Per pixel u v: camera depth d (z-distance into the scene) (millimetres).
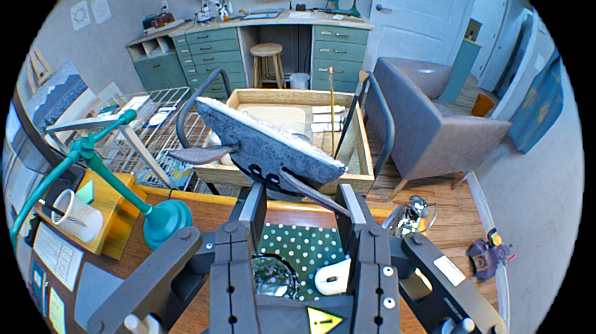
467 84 2544
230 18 1297
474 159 926
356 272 60
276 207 450
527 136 670
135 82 1716
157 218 358
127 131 359
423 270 59
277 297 52
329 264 367
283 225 421
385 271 52
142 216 428
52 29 471
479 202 1168
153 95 1946
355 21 1191
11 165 382
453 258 982
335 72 1521
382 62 1042
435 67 1082
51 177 126
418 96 796
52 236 338
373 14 1399
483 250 845
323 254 380
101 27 1037
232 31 1295
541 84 481
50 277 265
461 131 714
